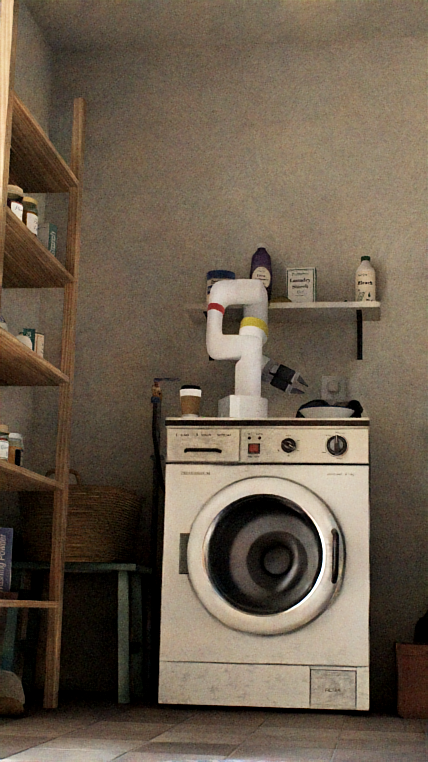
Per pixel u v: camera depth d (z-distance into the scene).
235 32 4.318
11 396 3.987
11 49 2.963
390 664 3.905
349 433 3.433
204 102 4.384
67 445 3.479
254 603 3.776
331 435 3.439
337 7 4.122
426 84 4.281
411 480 4.013
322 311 4.018
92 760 2.245
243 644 3.362
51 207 4.384
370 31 4.287
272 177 4.291
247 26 4.271
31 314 4.218
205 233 4.284
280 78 4.362
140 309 4.260
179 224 4.304
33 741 2.528
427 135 4.243
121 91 4.438
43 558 3.574
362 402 4.087
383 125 4.273
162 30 4.316
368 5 4.103
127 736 2.668
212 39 4.376
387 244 4.185
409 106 4.274
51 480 3.309
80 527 3.781
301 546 3.805
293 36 4.338
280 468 3.446
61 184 3.603
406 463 4.026
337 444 3.401
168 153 4.364
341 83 4.326
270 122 4.334
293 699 3.317
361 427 3.427
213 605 3.350
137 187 4.354
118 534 3.657
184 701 3.356
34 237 3.154
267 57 4.385
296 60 4.368
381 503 4.011
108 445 4.178
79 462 4.180
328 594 3.319
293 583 3.785
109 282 4.296
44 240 3.421
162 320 4.241
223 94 4.380
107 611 4.064
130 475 4.146
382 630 3.929
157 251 4.295
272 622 3.317
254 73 4.380
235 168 4.317
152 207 4.331
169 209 4.320
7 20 2.975
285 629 3.323
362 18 4.194
